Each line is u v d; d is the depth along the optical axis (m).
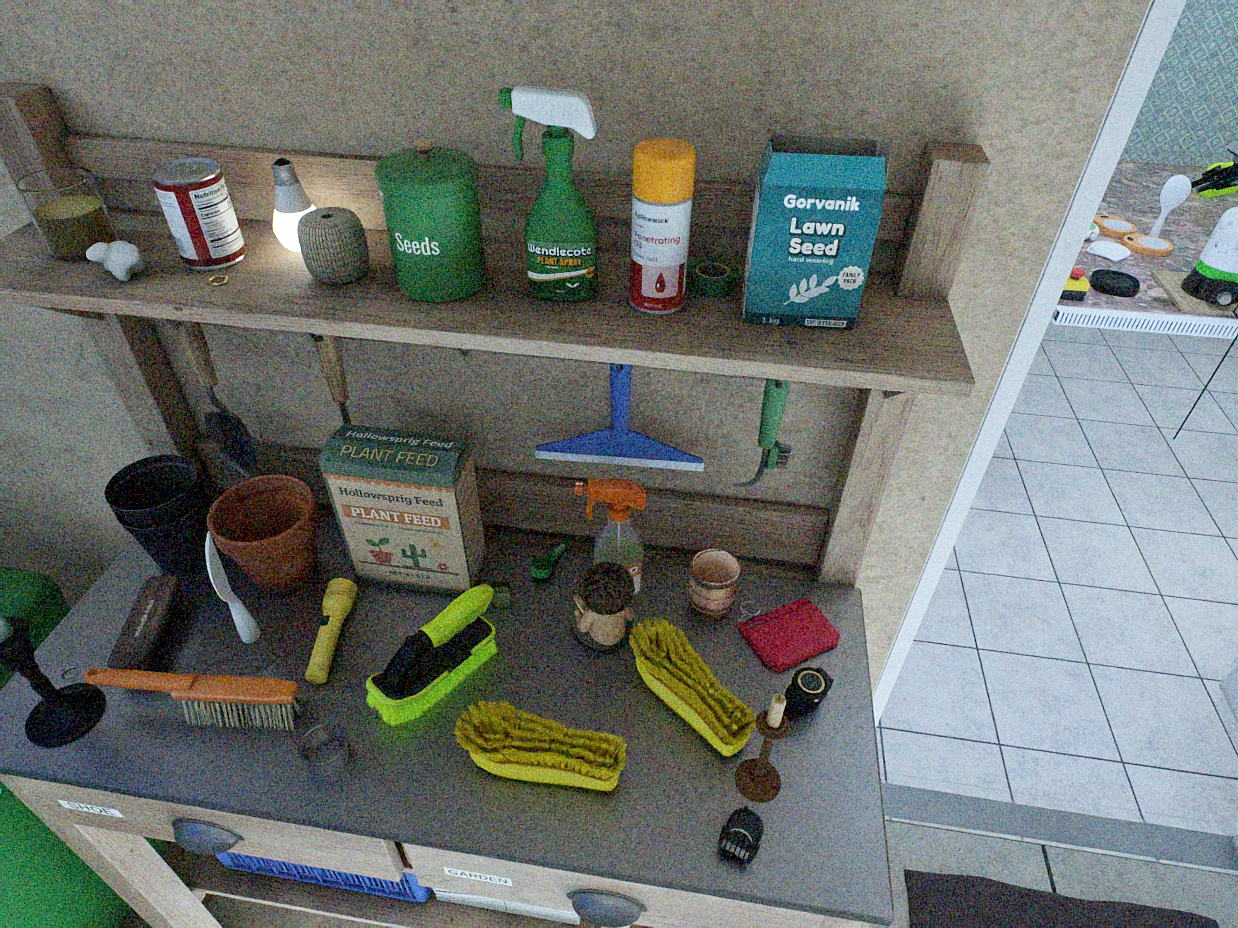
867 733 1.059
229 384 1.276
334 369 1.107
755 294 0.843
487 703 1.085
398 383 1.219
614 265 0.973
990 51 0.807
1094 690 2.129
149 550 1.216
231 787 0.989
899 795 1.892
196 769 1.006
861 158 0.746
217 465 1.361
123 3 0.912
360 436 1.114
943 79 0.830
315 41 0.905
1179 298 2.293
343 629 1.177
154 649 1.107
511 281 0.936
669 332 0.852
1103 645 2.244
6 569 1.272
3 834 1.265
